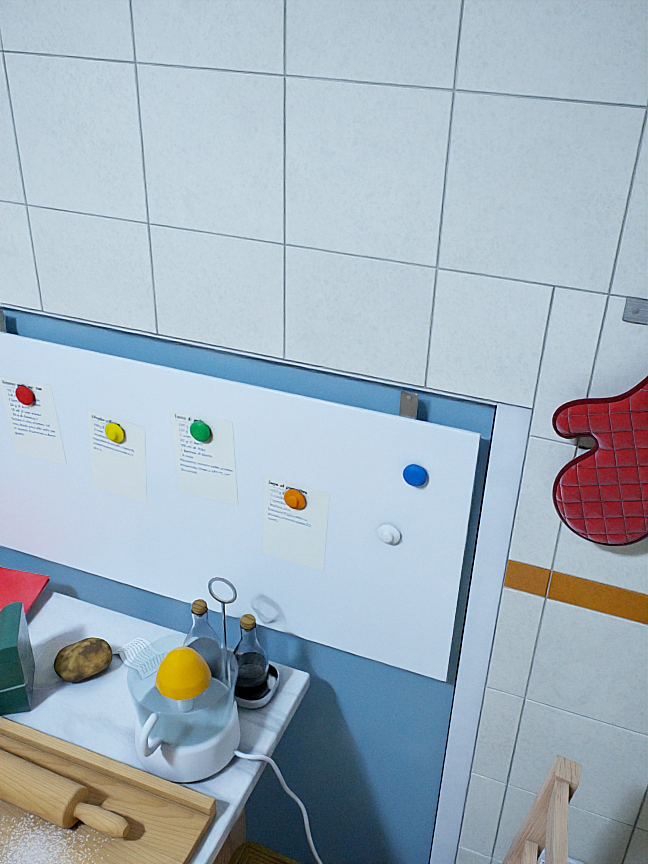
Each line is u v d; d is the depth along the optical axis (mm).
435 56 909
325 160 1009
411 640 1315
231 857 1441
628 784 1293
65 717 1316
